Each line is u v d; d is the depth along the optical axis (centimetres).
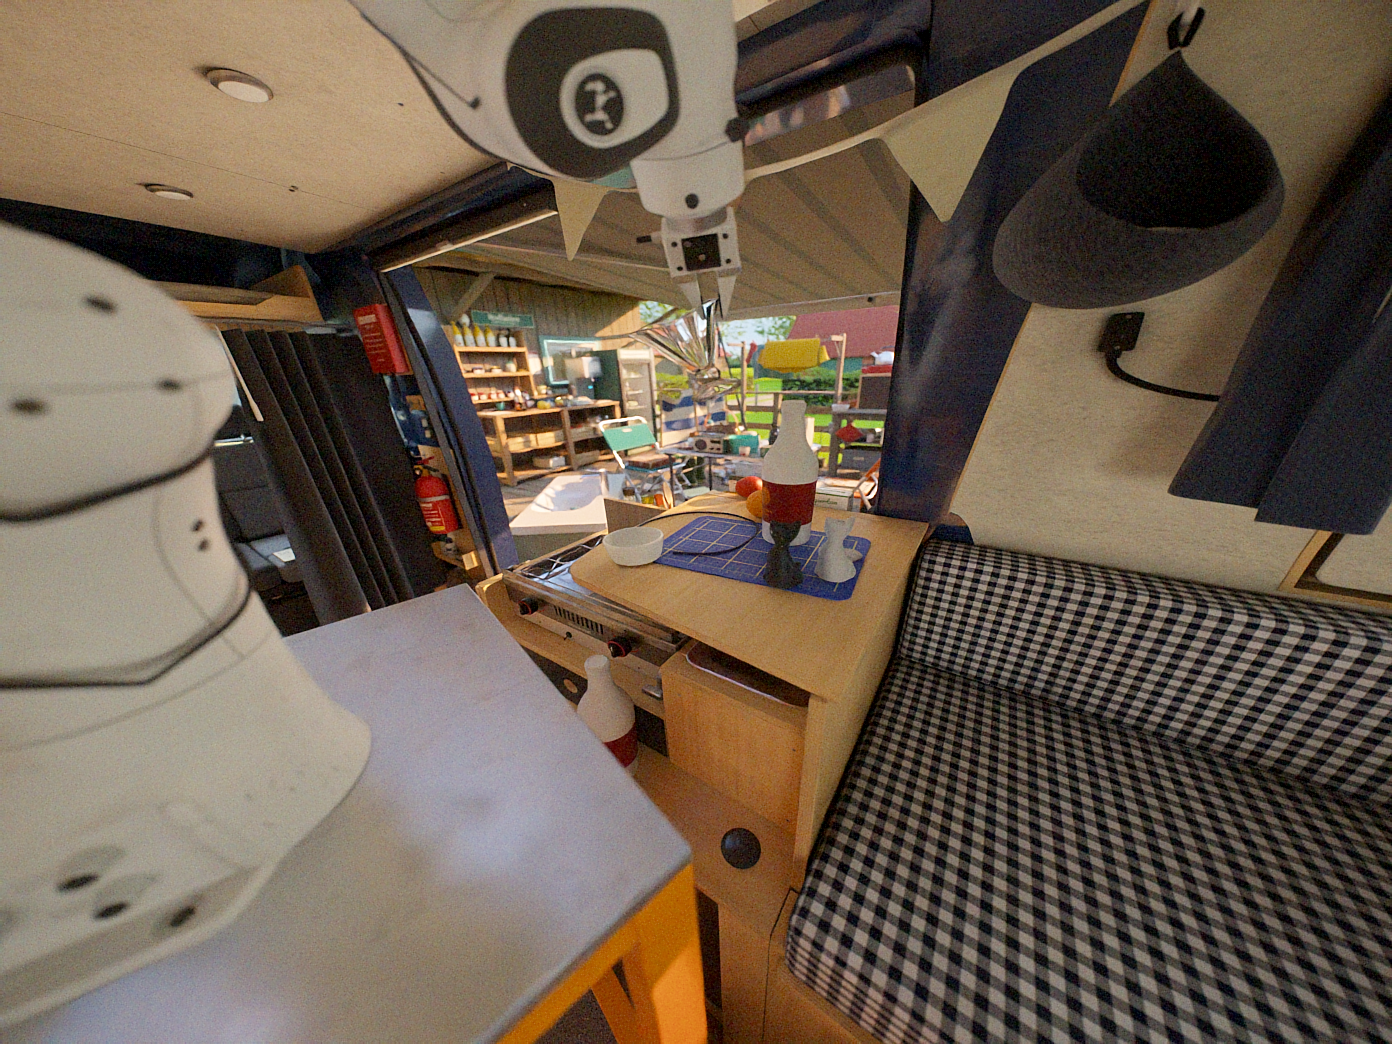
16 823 18.2
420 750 30.3
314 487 146.4
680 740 64.7
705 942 63.6
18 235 12.4
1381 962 37.5
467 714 33.4
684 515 83.5
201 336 15.8
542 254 207.2
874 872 45.4
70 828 18.8
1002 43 45.1
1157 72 39.1
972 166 46.3
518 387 472.5
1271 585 55.2
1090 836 48.2
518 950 19.6
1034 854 46.5
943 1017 35.3
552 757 29.4
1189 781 53.9
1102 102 43.9
